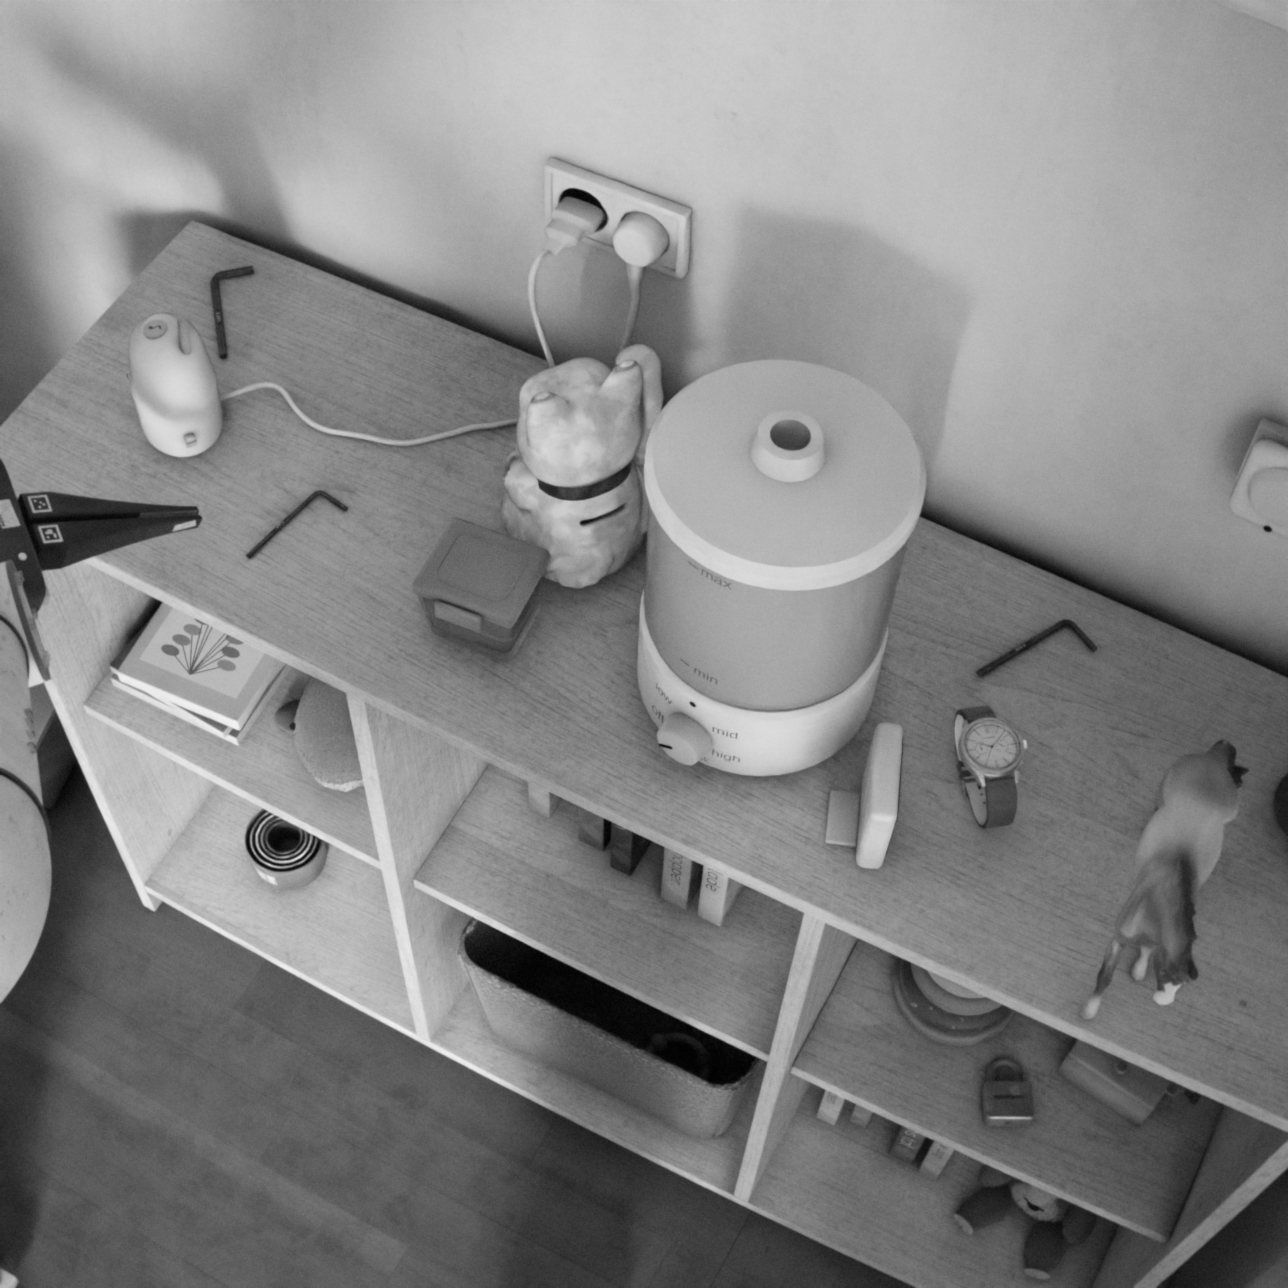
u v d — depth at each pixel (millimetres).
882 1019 1535
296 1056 1924
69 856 2044
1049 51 1034
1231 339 1131
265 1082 1906
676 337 1394
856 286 1262
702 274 1327
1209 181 1047
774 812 1246
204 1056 1918
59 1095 1884
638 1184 1859
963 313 1232
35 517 1226
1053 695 1304
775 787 1256
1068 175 1098
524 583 1267
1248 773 1272
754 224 1263
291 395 1438
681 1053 1868
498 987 1715
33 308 1830
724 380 1133
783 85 1154
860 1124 1826
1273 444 1137
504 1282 1795
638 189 1289
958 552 1371
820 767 1266
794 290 1294
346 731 1587
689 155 1242
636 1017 1889
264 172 1477
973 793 1253
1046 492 1325
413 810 1523
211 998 1956
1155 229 1096
